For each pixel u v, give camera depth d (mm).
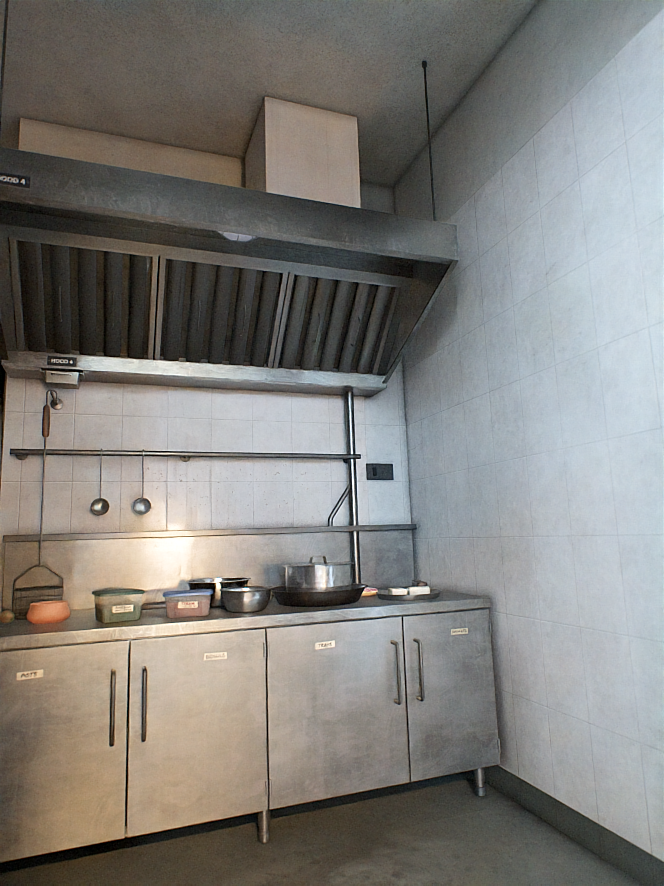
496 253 2438
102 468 2616
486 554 2457
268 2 2193
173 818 1874
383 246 2222
